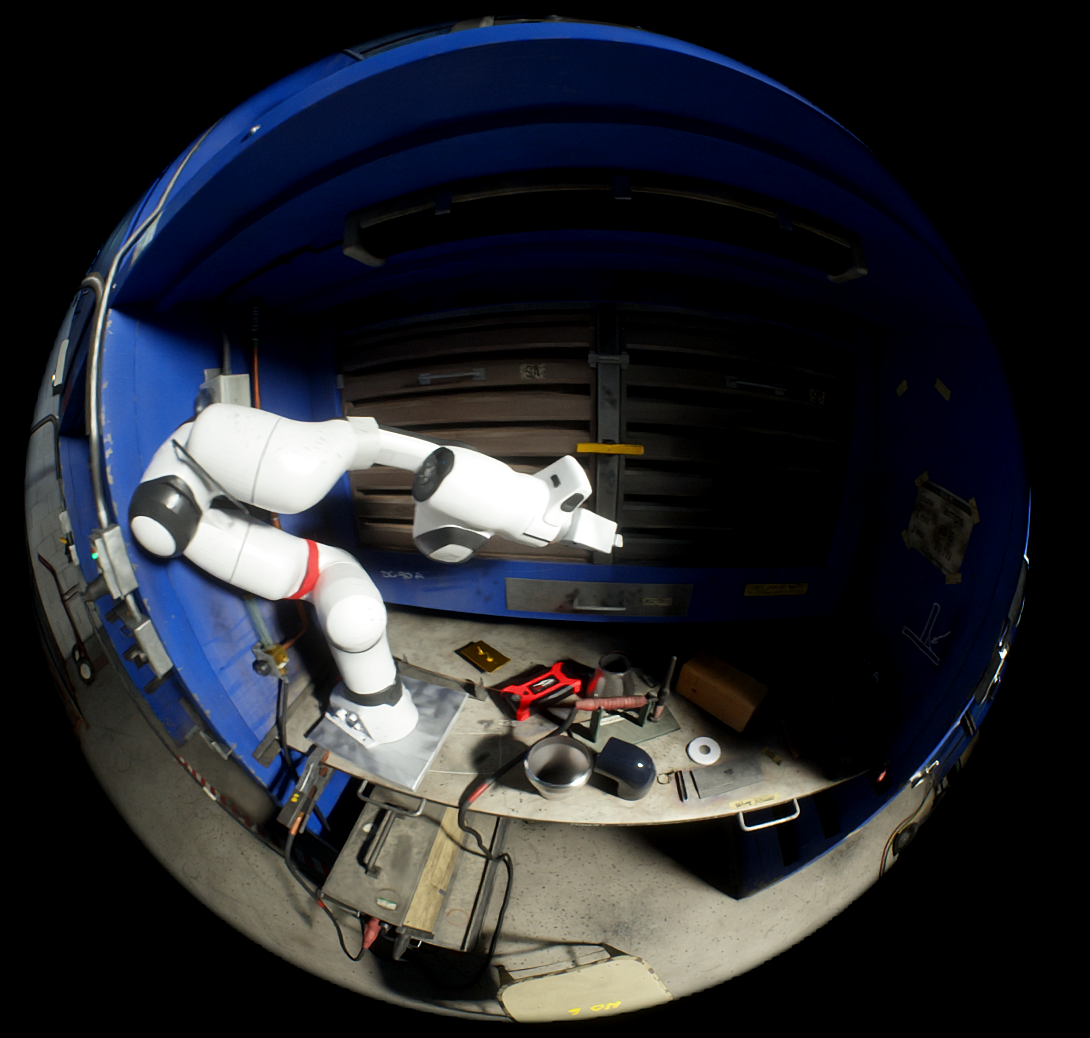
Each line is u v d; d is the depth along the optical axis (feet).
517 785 1.734
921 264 0.419
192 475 0.869
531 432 2.317
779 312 1.664
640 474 2.279
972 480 0.756
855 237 0.592
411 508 2.628
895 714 1.177
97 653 3.979
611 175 0.766
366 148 0.542
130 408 0.874
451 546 1.416
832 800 1.437
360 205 0.882
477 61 0.247
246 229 0.667
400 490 2.747
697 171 0.668
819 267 0.805
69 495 1.679
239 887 1.333
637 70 0.247
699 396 2.151
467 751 1.984
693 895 2.090
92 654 3.786
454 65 0.252
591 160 0.721
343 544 2.804
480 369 2.204
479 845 1.809
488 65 0.268
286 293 1.580
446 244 1.421
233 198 0.493
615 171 0.757
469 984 1.018
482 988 0.973
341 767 1.719
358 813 2.638
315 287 1.639
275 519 1.967
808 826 1.547
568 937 1.823
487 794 1.667
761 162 0.446
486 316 2.209
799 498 2.108
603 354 1.998
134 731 2.805
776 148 0.368
